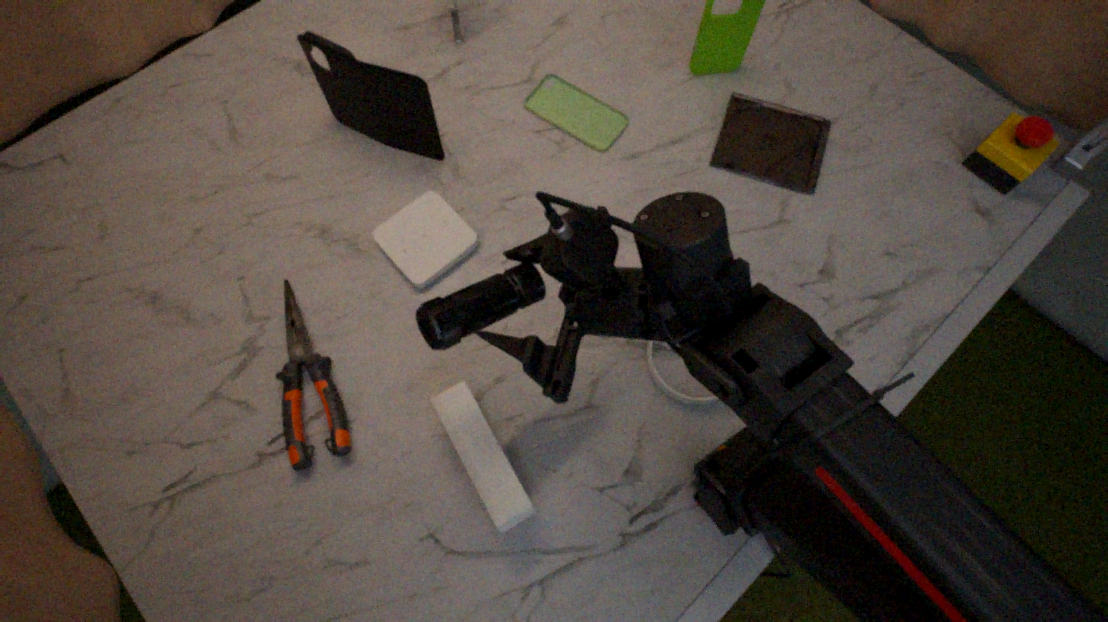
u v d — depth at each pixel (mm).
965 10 853
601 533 654
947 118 865
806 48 913
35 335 738
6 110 822
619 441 692
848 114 867
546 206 384
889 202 812
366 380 718
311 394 711
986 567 317
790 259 779
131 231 792
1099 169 1377
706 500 578
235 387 714
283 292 760
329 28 925
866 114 867
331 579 637
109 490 670
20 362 725
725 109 870
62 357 727
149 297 757
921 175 828
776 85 886
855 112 868
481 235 791
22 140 846
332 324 744
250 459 683
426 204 787
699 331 421
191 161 833
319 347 733
